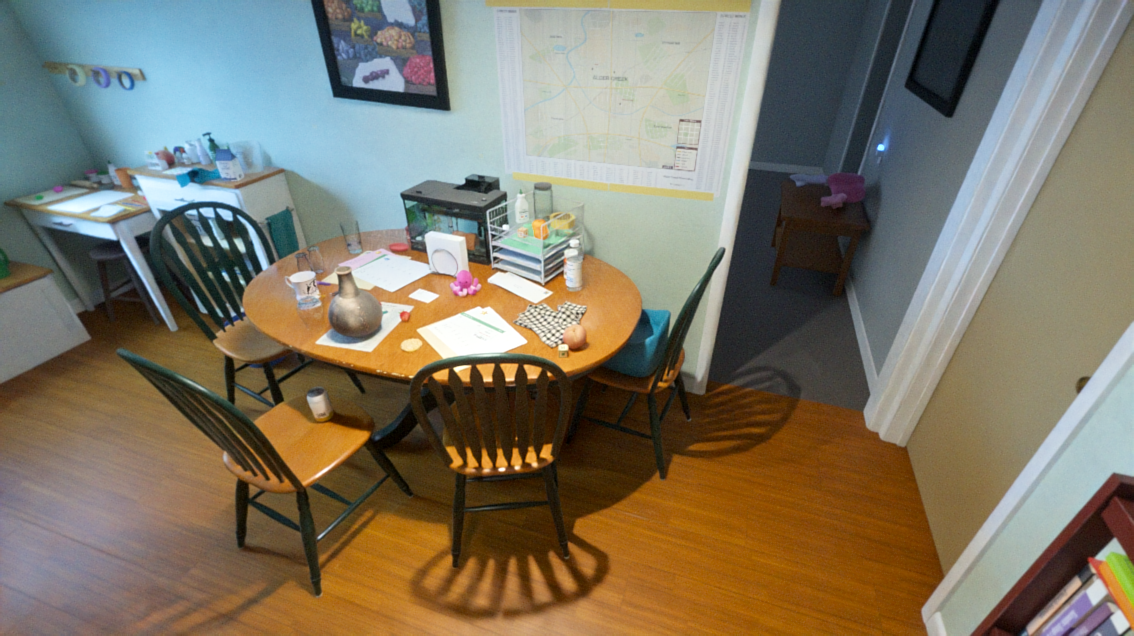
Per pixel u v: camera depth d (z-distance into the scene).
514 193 2.389
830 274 3.800
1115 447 1.091
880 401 2.360
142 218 2.821
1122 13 1.417
